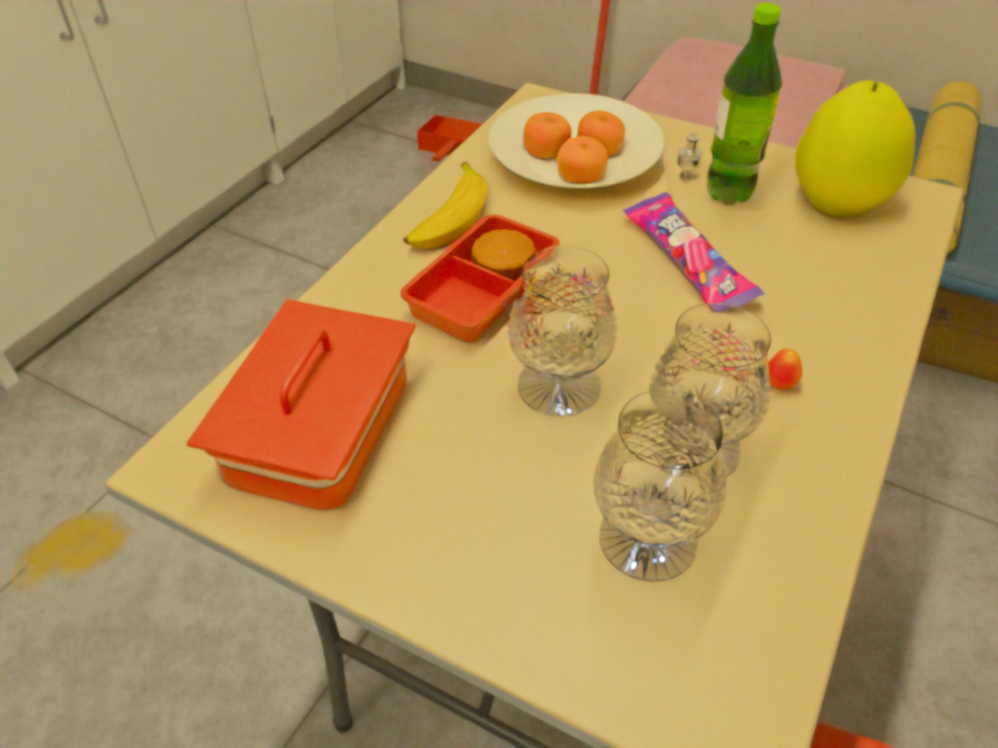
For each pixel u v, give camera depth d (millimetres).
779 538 707
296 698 1354
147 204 1965
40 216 1734
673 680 623
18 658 1405
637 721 603
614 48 2322
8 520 1596
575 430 790
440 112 2630
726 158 981
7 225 1678
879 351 858
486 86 2609
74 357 1897
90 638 1429
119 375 1856
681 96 1860
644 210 992
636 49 2292
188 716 1336
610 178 1063
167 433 793
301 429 710
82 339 1937
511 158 1079
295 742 1306
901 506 1596
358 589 678
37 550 1549
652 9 2201
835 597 668
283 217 2256
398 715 1333
